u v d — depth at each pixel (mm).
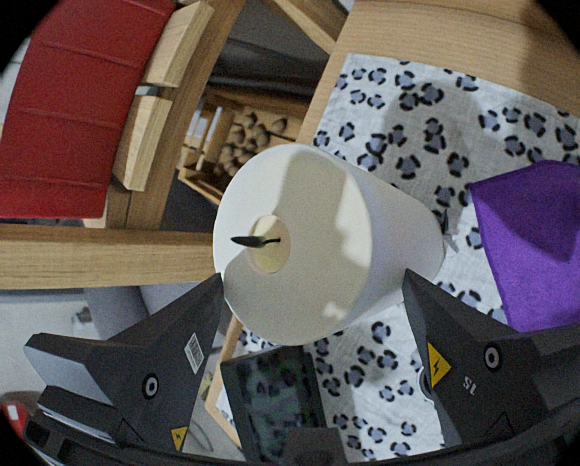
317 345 255
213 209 1211
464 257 184
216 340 1689
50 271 182
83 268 207
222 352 337
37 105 157
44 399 52
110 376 56
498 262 166
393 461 52
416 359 187
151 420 69
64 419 50
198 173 732
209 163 770
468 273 182
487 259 171
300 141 273
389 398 212
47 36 130
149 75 212
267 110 687
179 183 1249
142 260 252
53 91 163
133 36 192
